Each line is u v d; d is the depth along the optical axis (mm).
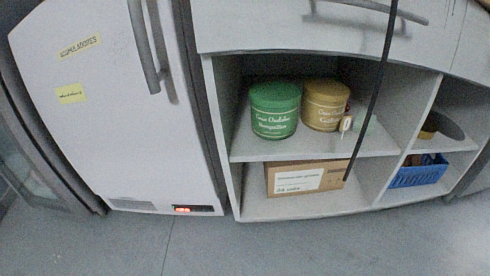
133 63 303
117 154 459
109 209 747
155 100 361
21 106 285
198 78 425
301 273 565
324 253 613
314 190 669
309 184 640
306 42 250
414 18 173
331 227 690
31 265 423
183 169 502
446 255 501
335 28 233
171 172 509
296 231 689
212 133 567
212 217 744
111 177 526
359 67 632
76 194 537
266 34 243
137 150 451
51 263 474
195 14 217
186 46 343
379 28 225
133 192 579
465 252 477
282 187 636
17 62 220
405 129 423
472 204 646
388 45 159
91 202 607
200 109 448
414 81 364
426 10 189
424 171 599
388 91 481
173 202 633
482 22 164
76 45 251
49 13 183
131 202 644
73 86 310
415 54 245
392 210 715
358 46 249
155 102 364
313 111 479
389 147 453
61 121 368
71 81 301
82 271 496
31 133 334
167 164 488
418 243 576
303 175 605
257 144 475
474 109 455
